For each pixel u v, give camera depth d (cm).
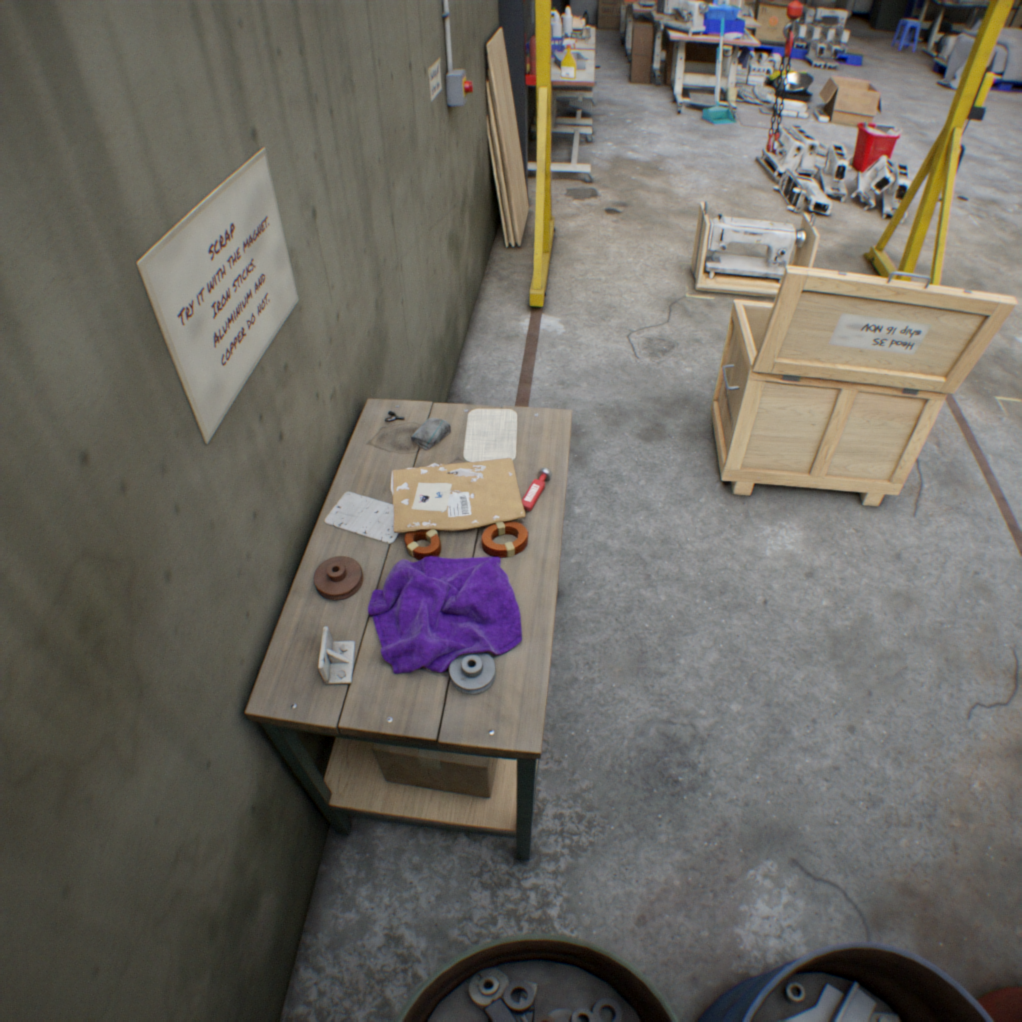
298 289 134.6
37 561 69.0
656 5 716.4
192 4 82.8
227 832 117.5
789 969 110.6
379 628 132.0
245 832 125.2
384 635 130.9
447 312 287.8
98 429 78.3
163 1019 93.5
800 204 436.3
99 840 80.0
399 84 185.6
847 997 122.2
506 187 380.5
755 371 211.9
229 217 102.8
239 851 122.4
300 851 155.6
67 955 72.5
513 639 128.4
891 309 180.5
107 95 70.1
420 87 208.8
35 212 62.7
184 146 87.8
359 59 150.9
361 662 127.4
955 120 276.4
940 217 296.6
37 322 65.6
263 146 111.2
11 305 61.5
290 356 134.4
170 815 98.0
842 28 835.6
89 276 73.0
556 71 438.9
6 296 60.6
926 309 177.4
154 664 93.7
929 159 304.2
